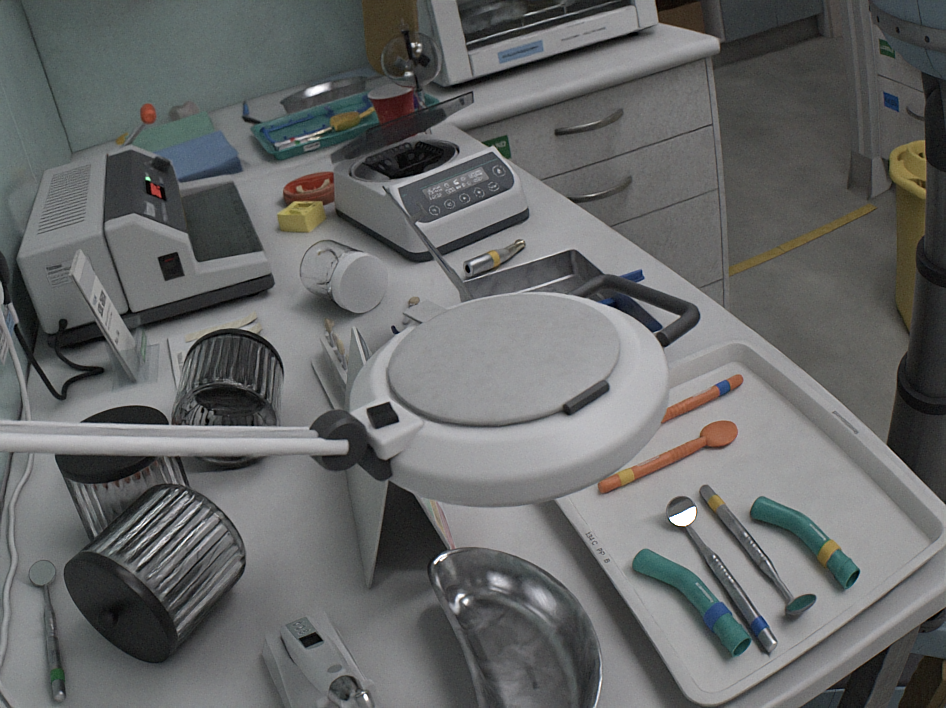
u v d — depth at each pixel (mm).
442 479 356
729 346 652
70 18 2114
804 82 3207
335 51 2119
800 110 2976
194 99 2165
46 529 791
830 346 1719
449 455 358
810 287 1967
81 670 607
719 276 1642
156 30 2117
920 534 372
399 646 534
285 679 521
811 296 1931
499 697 460
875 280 1832
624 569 510
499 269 972
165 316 1114
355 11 2089
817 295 1921
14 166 1445
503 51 1634
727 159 2855
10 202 1334
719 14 3634
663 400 347
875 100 2087
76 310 1115
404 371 412
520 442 343
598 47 1662
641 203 1599
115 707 562
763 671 357
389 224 1101
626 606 484
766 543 463
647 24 1604
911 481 402
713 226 1609
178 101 2168
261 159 1666
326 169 1495
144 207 1147
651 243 1623
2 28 1728
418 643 531
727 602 439
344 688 413
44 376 974
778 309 1956
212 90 2157
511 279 904
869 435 491
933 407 665
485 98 1585
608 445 331
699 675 399
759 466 531
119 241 1086
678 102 1535
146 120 1451
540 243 995
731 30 3635
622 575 487
